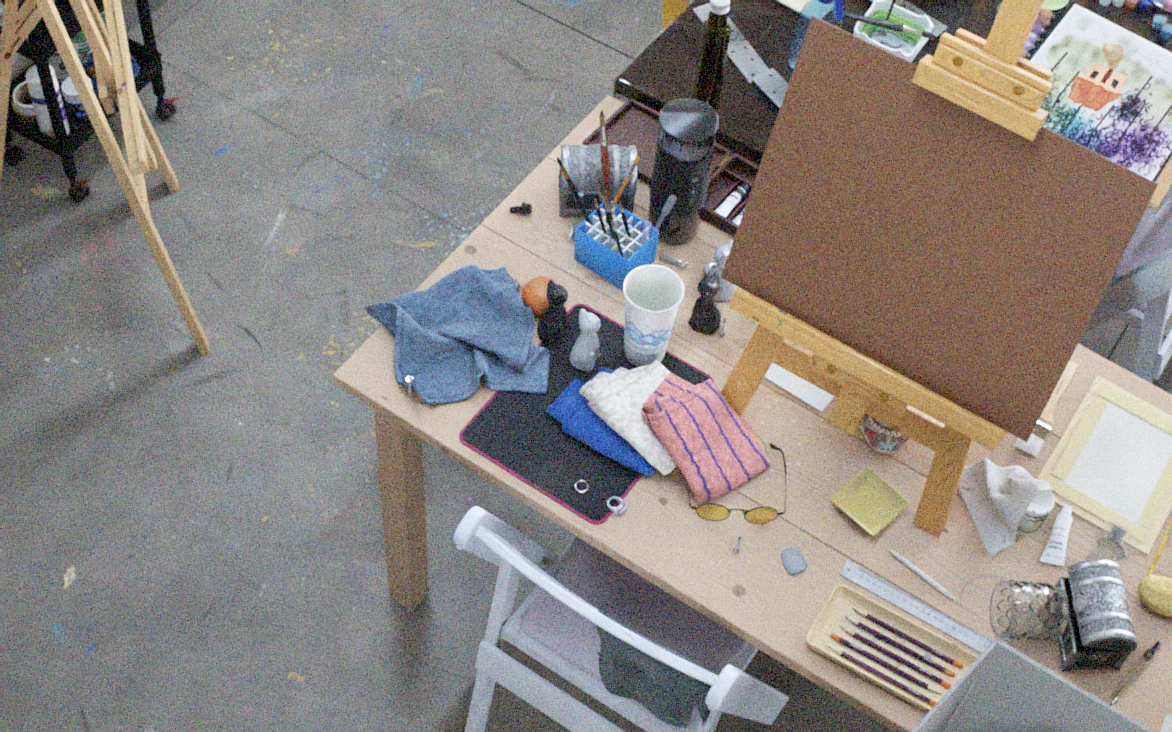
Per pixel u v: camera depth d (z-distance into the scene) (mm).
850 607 2250
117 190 3650
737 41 2882
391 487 2714
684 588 2265
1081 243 1997
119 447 3240
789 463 2395
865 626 2225
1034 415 2134
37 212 3604
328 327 3437
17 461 3210
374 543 3131
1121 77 2863
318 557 3108
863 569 2289
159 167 3569
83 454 3226
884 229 2138
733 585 2271
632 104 2814
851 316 2221
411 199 3660
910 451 2414
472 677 2970
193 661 2967
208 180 3676
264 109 3815
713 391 2386
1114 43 2918
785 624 2236
